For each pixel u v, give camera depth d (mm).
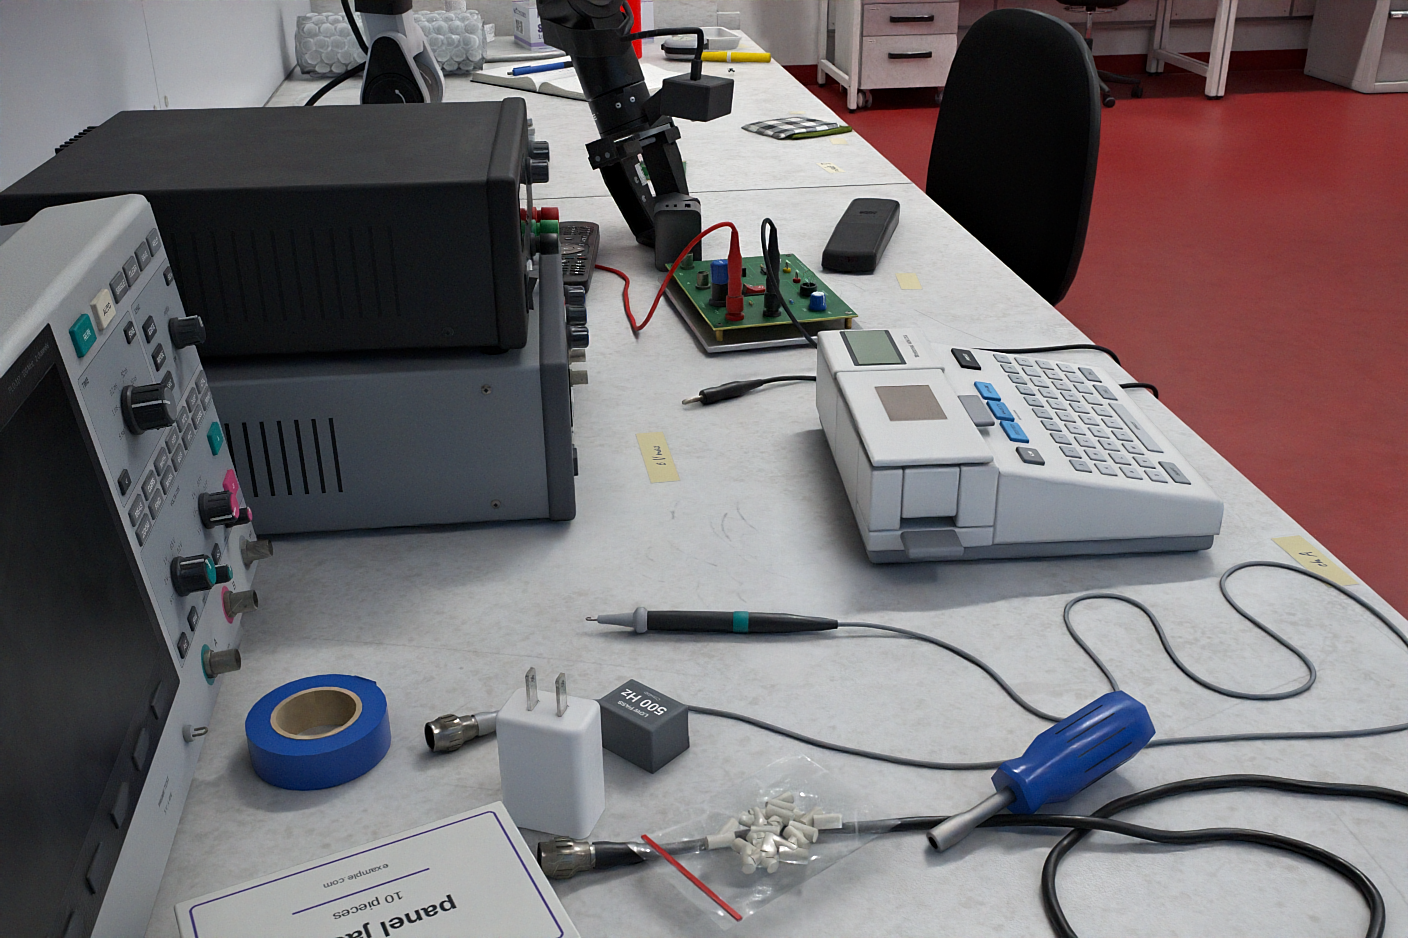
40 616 430
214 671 586
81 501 480
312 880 467
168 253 713
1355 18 6745
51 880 405
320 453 755
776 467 863
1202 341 3626
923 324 1100
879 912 514
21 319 470
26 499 435
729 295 1044
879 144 5788
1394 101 6544
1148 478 747
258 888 464
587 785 543
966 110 1921
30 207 697
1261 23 7242
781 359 1032
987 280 1202
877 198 1372
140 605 520
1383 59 6672
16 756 397
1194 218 4710
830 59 7004
